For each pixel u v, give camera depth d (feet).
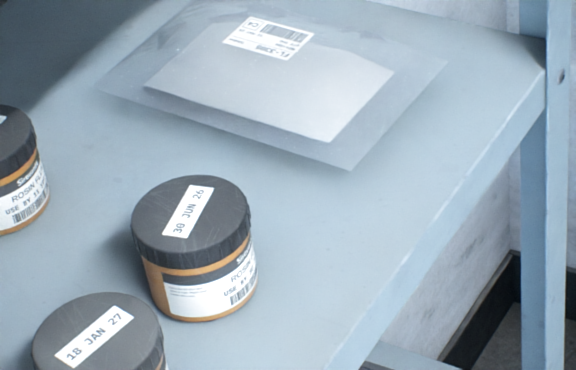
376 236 2.484
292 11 3.105
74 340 2.116
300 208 2.570
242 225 2.291
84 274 2.501
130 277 2.480
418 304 6.461
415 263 2.473
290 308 2.368
